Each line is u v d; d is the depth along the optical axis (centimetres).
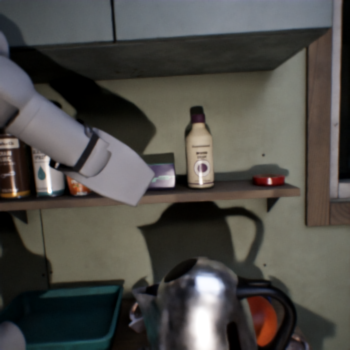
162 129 75.3
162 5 45.4
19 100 34.0
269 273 79.9
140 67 63.0
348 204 75.7
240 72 73.1
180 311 39.2
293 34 47.4
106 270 80.6
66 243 79.7
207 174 65.0
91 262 80.3
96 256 80.1
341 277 79.7
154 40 47.2
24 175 67.5
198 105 74.3
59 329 68.7
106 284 81.1
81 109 75.0
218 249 79.2
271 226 78.2
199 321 38.2
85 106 74.8
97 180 41.0
